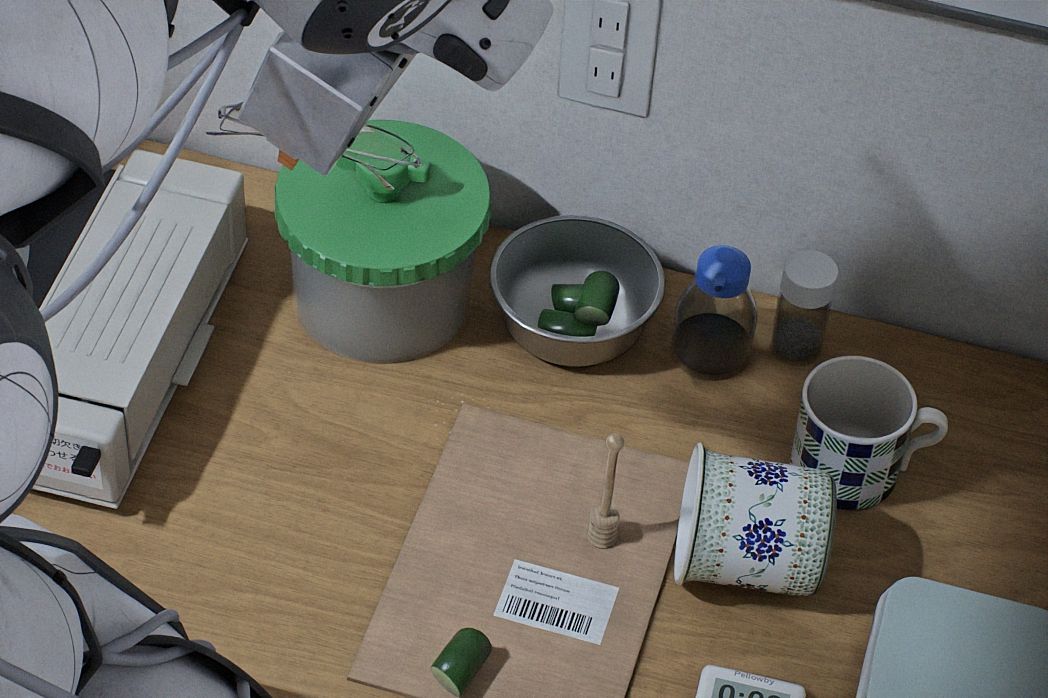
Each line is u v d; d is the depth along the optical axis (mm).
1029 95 1641
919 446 1683
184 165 1778
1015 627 1599
